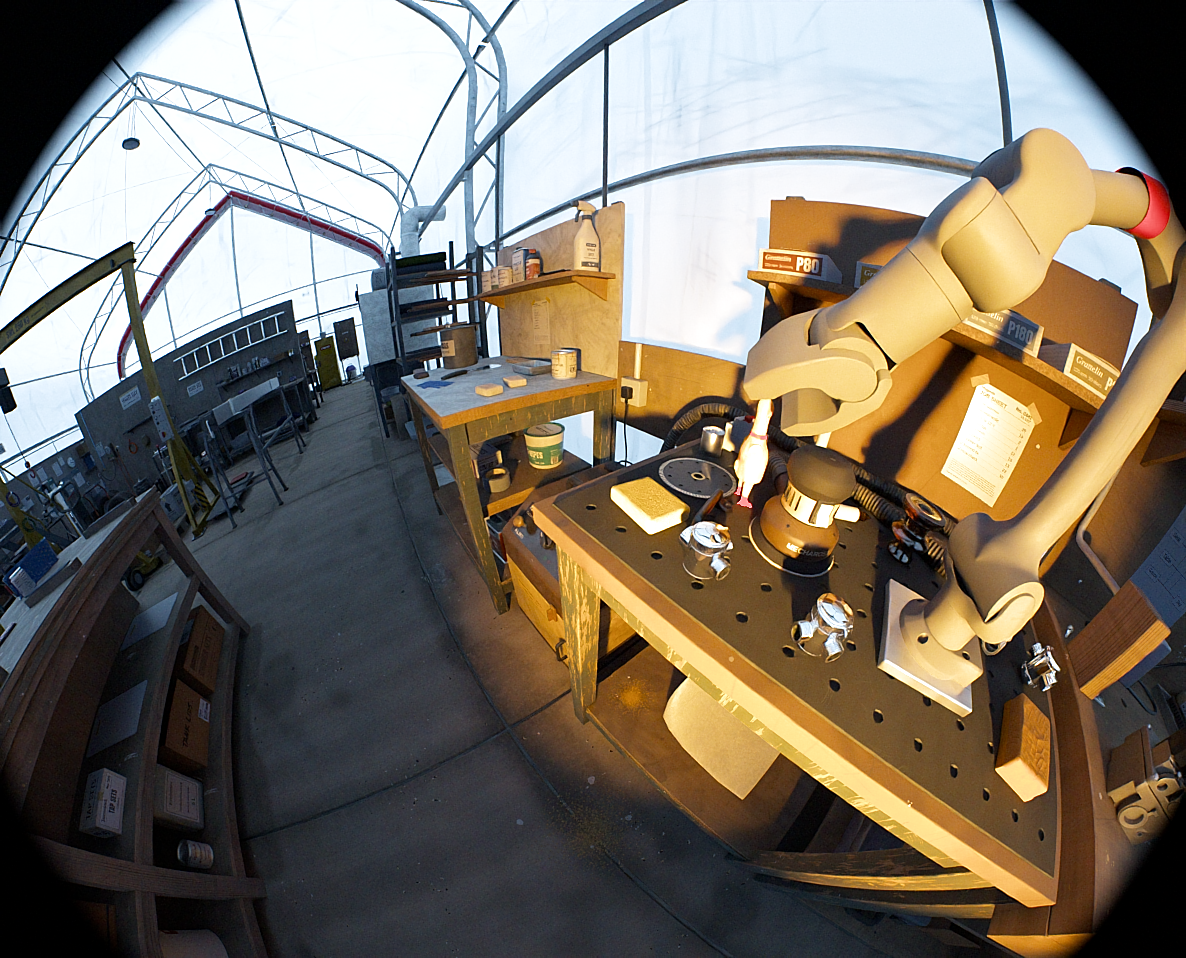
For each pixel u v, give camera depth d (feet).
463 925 0.942
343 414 13.543
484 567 3.568
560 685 3.331
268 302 15.025
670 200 2.815
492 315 7.853
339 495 6.650
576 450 6.994
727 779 1.848
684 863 1.586
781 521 1.021
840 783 0.551
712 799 1.785
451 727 2.750
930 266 0.250
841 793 0.548
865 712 0.530
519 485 3.743
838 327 0.522
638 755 2.202
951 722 0.388
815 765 0.634
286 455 9.354
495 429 2.901
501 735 2.757
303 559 4.651
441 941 0.739
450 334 4.179
